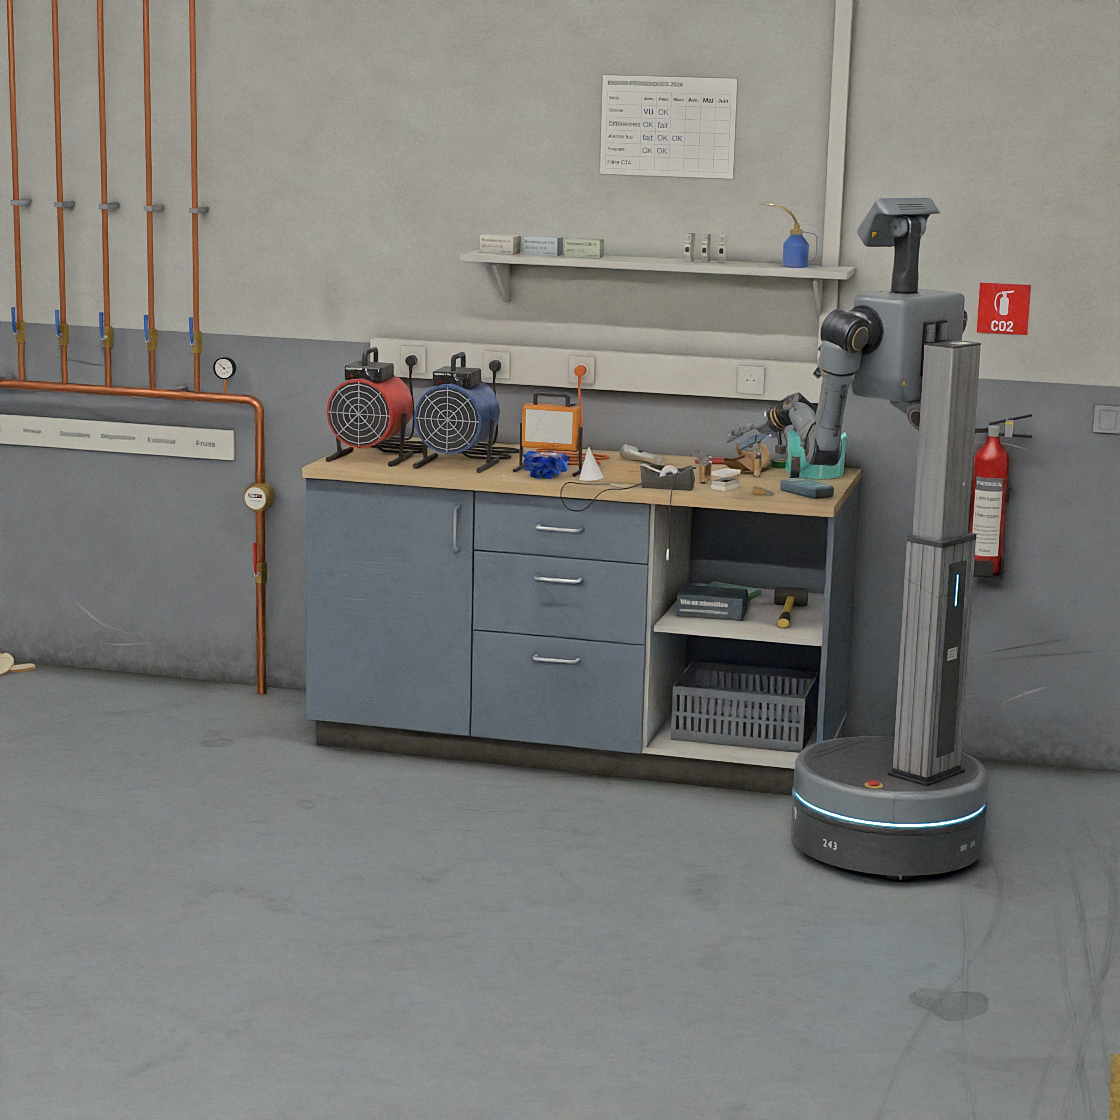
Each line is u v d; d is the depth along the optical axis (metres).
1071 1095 4.563
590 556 6.335
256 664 7.375
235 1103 4.437
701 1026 4.848
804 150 6.541
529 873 5.738
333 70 6.862
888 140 6.471
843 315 5.488
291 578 7.273
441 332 6.956
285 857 5.809
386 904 5.503
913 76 6.414
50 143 7.162
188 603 7.391
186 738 6.800
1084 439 6.510
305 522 7.216
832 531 6.156
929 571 5.620
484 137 6.784
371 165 6.897
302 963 5.131
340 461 6.593
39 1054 4.632
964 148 6.420
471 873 5.728
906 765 5.763
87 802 6.197
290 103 6.922
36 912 5.396
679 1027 4.840
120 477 7.355
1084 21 6.259
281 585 7.288
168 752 6.659
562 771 6.570
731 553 6.853
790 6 6.461
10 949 5.170
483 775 6.518
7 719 6.947
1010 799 6.420
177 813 6.125
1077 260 6.406
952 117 6.410
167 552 7.370
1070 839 6.096
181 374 7.217
